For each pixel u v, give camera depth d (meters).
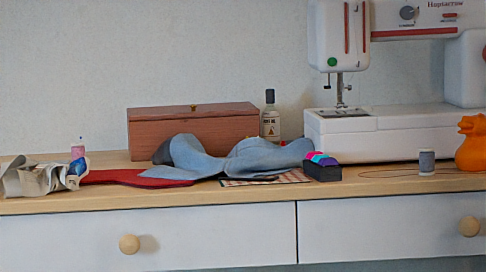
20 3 2.471
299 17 2.480
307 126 2.244
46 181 2.031
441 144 2.113
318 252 2.012
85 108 2.514
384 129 2.108
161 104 2.514
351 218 2.000
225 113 2.319
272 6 2.475
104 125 2.522
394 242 2.009
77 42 2.487
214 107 2.382
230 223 2.001
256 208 1.996
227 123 2.323
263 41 2.489
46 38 2.486
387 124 2.105
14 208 1.982
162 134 2.324
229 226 2.002
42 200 1.980
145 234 2.004
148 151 2.330
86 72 2.500
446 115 2.103
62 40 2.487
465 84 2.131
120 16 2.478
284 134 2.527
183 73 2.501
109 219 1.998
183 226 2.002
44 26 2.481
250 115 2.321
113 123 2.521
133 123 2.319
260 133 2.527
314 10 2.122
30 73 2.500
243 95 2.511
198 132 2.325
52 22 2.479
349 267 2.585
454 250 2.012
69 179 2.021
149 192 1.994
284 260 2.014
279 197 1.981
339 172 2.002
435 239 2.008
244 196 1.980
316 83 2.507
